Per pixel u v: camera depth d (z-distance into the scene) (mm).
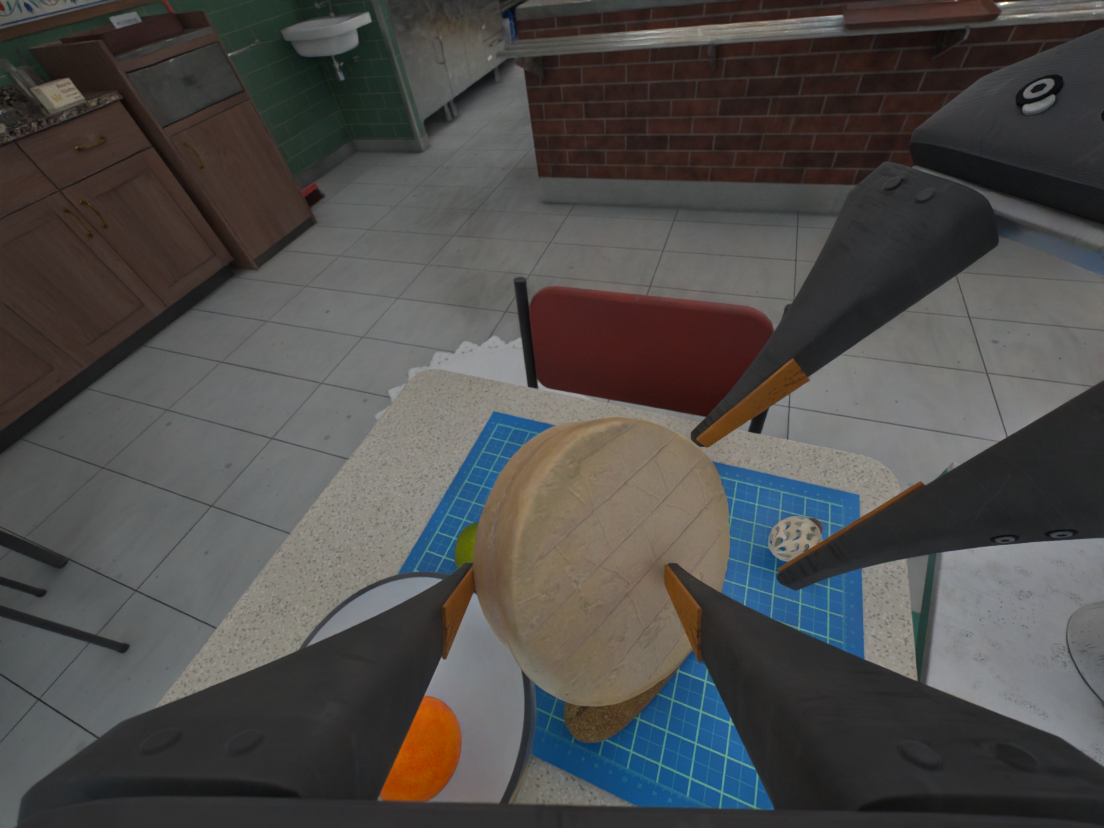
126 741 66
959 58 1707
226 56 2293
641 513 154
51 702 1215
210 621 1306
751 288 1978
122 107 2000
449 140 3675
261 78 2961
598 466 144
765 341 653
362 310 2242
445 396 720
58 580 1457
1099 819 55
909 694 75
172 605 1353
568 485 137
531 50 1931
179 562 1445
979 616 519
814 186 2185
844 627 441
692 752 394
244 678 82
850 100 1902
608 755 400
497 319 2060
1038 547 558
